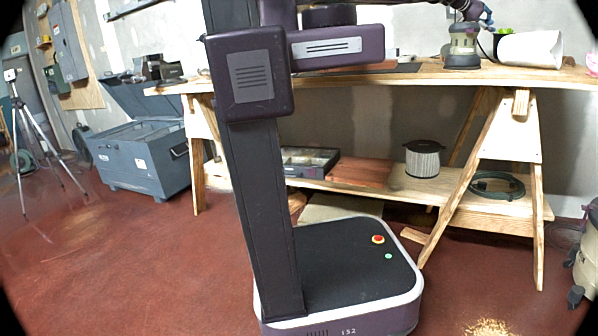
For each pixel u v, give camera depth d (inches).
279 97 20.82
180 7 76.70
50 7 106.46
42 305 46.52
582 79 25.50
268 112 21.16
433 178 53.09
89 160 121.09
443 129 59.65
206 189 86.48
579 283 34.32
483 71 31.50
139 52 91.96
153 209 78.30
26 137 219.98
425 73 33.28
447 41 52.27
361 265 37.82
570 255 40.77
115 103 110.93
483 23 39.10
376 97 63.36
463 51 32.67
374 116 65.42
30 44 130.44
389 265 37.20
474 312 38.77
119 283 52.04
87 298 48.55
